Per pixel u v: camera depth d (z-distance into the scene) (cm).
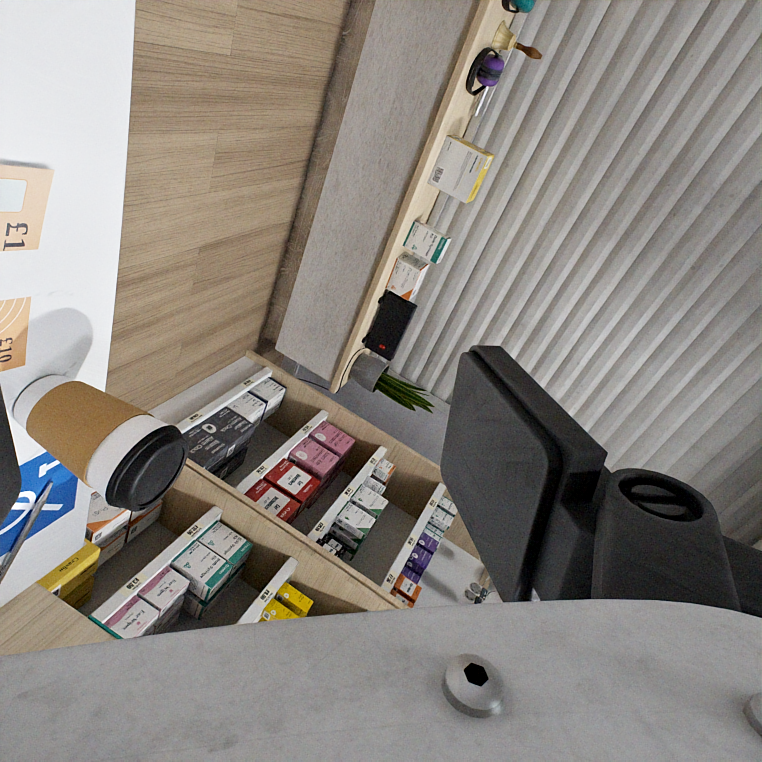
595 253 212.8
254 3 150.6
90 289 40.5
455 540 249.5
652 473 7.7
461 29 174.5
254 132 176.5
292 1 163.0
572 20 187.9
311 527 229.2
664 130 190.8
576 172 204.5
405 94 187.8
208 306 205.3
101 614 151.5
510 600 8.8
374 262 216.5
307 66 184.0
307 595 189.2
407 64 184.2
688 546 6.4
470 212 223.3
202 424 215.0
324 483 235.8
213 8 139.7
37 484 47.5
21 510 47.7
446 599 226.0
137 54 127.6
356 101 195.2
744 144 185.2
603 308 220.8
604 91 191.9
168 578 167.6
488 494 9.6
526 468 8.2
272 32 161.8
